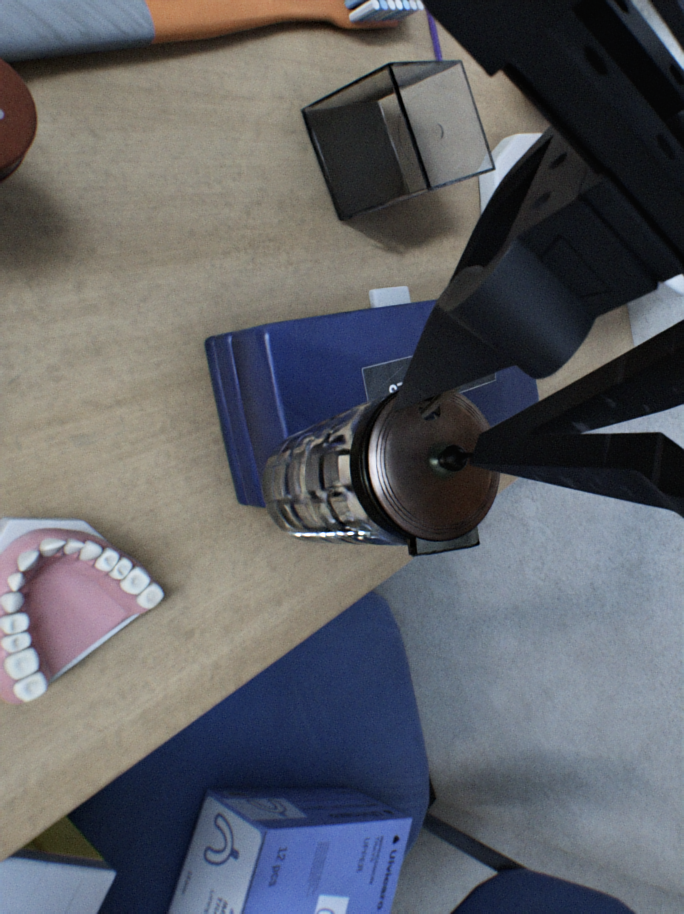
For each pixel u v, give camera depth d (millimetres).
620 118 72
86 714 228
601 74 72
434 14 68
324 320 292
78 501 238
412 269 436
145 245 273
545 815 1112
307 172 361
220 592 288
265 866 440
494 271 88
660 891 984
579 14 85
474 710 1145
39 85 235
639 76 90
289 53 354
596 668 950
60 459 233
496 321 92
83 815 420
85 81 252
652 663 888
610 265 88
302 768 593
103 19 241
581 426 159
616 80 74
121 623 235
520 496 951
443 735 1223
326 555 347
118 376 258
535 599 985
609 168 77
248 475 289
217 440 297
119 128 265
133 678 246
